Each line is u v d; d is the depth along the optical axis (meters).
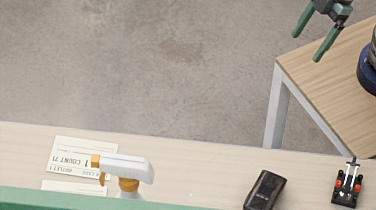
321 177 2.488
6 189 1.600
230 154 2.526
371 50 2.712
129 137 2.555
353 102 2.752
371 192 2.464
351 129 2.704
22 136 2.558
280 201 2.452
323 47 2.456
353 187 2.457
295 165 2.507
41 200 1.589
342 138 2.688
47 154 2.529
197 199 2.456
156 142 2.546
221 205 2.447
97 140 2.551
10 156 2.526
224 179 2.486
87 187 2.473
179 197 2.459
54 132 2.564
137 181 1.706
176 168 2.504
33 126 2.575
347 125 2.711
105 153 1.682
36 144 2.545
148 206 1.582
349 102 2.752
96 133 2.562
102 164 1.673
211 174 2.494
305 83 2.787
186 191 2.469
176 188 2.473
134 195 1.735
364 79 2.753
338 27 2.416
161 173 2.497
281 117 3.001
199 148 2.536
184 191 2.469
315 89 2.776
